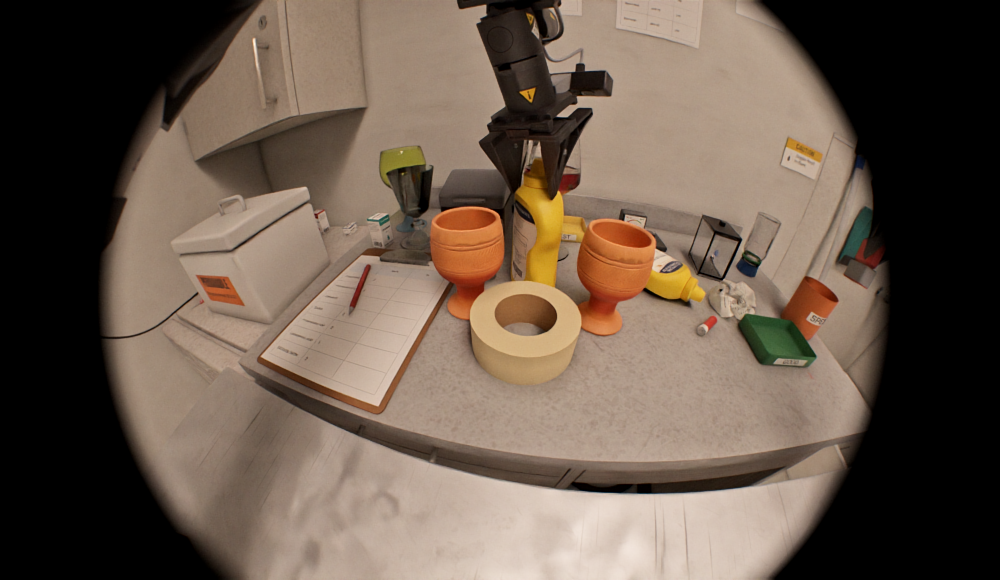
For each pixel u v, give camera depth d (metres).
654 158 0.527
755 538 0.098
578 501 0.155
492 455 0.227
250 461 0.155
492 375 0.282
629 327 0.336
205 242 0.296
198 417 0.173
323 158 0.670
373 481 0.165
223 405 0.193
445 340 0.324
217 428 0.171
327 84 0.407
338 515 0.139
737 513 0.119
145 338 0.357
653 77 0.413
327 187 0.733
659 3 0.300
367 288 0.405
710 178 0.512
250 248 0.340
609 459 0.202
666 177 0.546
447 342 0.321
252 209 0.372
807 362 0.233
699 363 0.278
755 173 0.460
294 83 0.330
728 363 0.272
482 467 0.341
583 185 0.612
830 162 0.344
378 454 0.184
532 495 0.162
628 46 0.385
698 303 0.373
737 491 0.133
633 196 0.598
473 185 0.486
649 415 0.232
